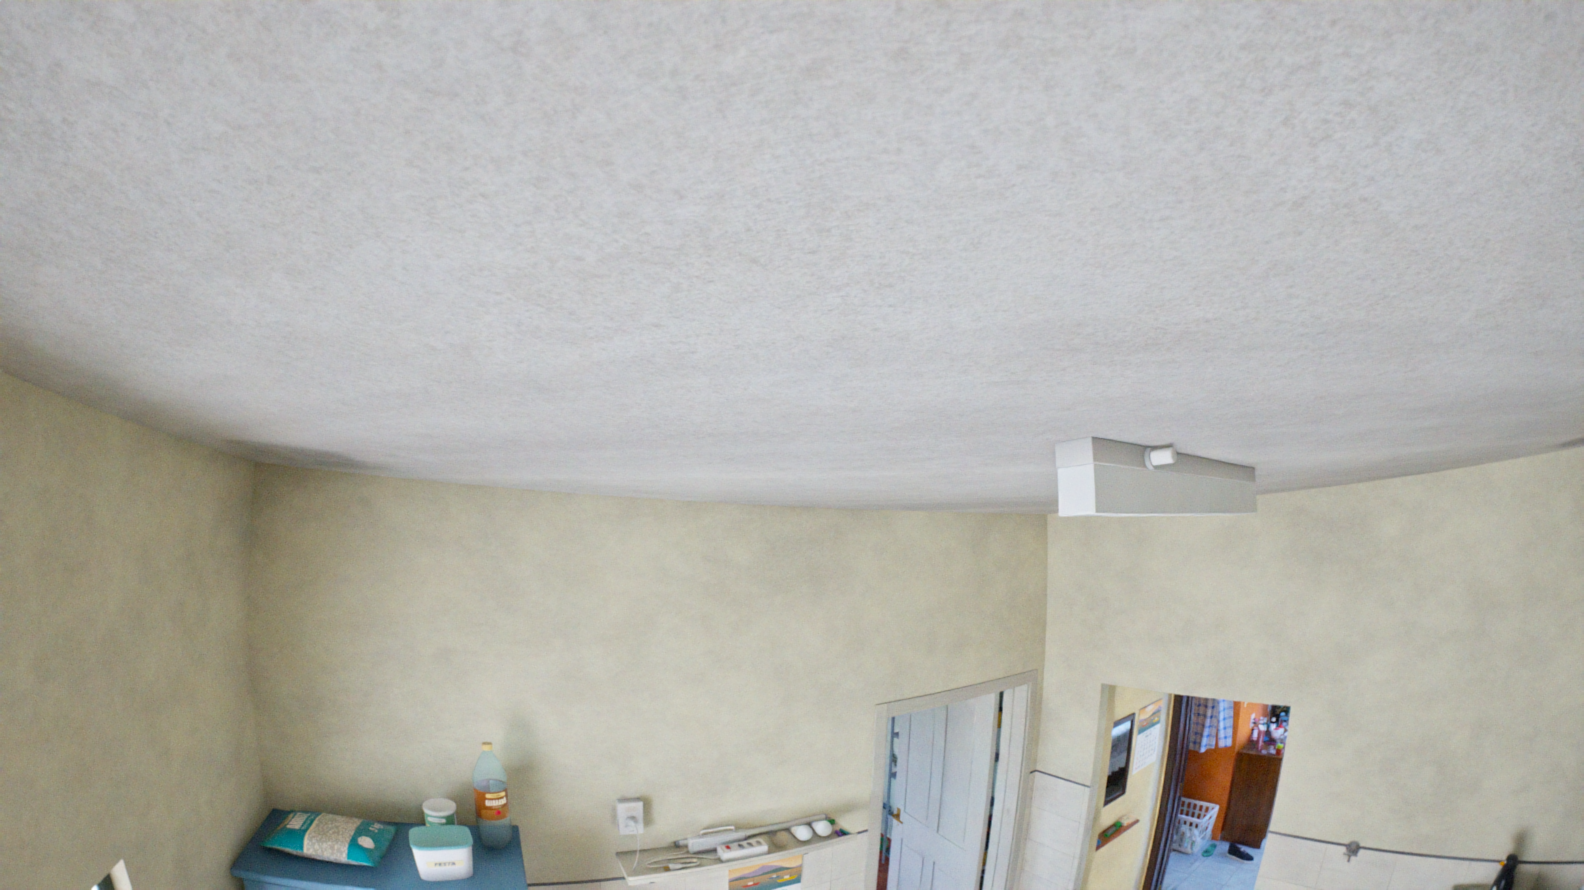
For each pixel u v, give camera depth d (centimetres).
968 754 266.7
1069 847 211.8
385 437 73.6
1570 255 8.9
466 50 11.3
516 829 139.9
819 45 12.1
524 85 13.0
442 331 31.9
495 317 30.1
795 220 20.8
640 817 157.2
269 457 111.0
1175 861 314.7
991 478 106.7
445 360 37.8
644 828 160.8
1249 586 167.6
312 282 23.4
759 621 191.3
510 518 160.6
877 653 210.2
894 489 131.2
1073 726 229.4
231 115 11.0
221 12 7.3
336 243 20.1
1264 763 313.0
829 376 41.6
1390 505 120.7
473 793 139.7
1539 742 50.1
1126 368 36.3
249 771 101.6
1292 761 133.9
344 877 90.4
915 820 295.4
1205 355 32.1
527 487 156.3
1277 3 7.6
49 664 35.5
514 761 147.7
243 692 108.2
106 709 48.0
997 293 26.2
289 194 15.8
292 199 16.2
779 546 198.9
